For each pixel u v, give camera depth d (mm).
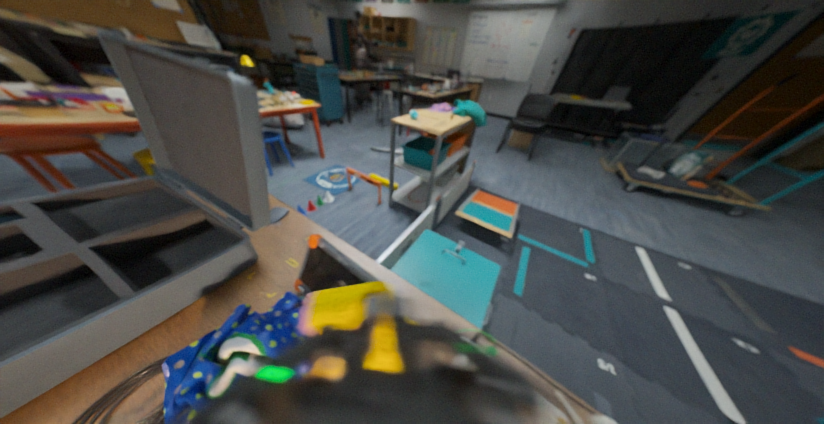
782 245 2068
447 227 1790
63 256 436
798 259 1936
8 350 376
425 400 61
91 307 419
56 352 337
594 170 3182
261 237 601
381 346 155
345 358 79
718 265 1772
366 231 1671
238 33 5067
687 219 2279
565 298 1348
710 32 3493
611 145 4159
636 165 2894
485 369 84
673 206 2479
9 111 1247
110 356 384
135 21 2726
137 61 547
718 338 1284
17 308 420
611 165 3183
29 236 501
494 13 4721
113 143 2415
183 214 536
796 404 1109
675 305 1413
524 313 1237
